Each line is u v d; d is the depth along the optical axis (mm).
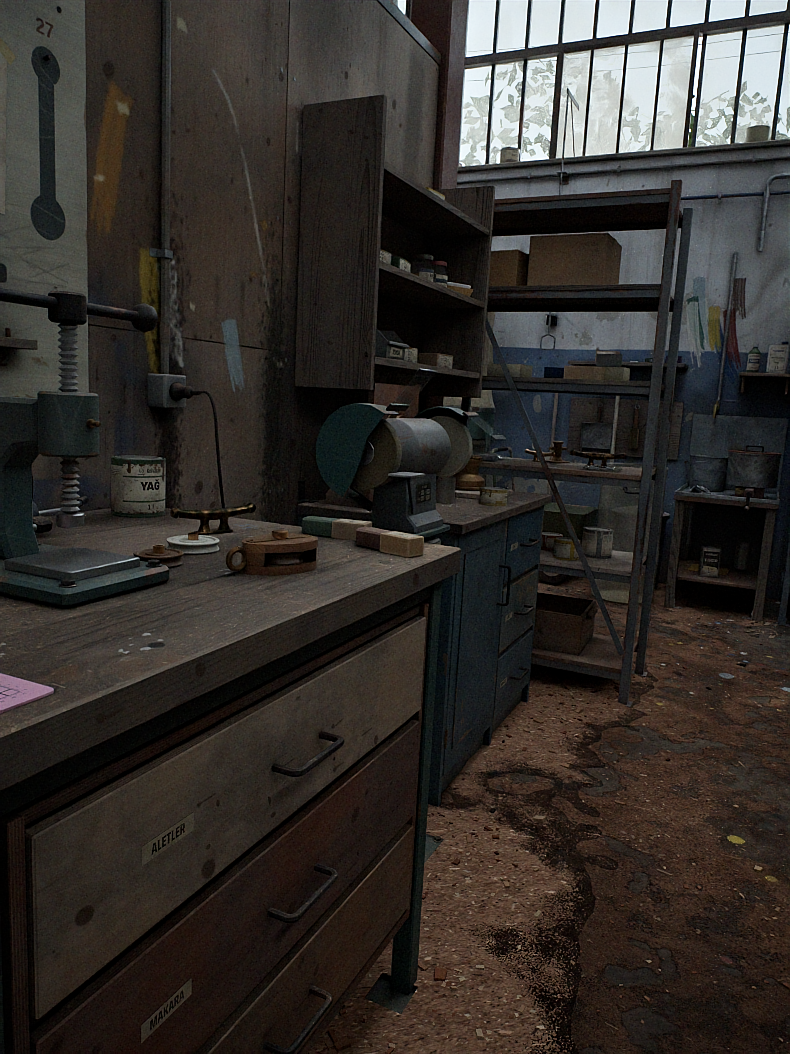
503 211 2992
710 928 1728
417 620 1309
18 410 940
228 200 1880
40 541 1239
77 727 618
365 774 1185
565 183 5199
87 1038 710
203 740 818
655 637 3958
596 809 2218
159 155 1664
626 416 5194
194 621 847
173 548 1199
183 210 1748
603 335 5217
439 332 2929
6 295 840
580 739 2677
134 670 691
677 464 5113
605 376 3129
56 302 898
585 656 3138
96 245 1542
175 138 1700
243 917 923
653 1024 1448
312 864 1064
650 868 1944
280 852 983
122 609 878
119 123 1557
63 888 663
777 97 4879
